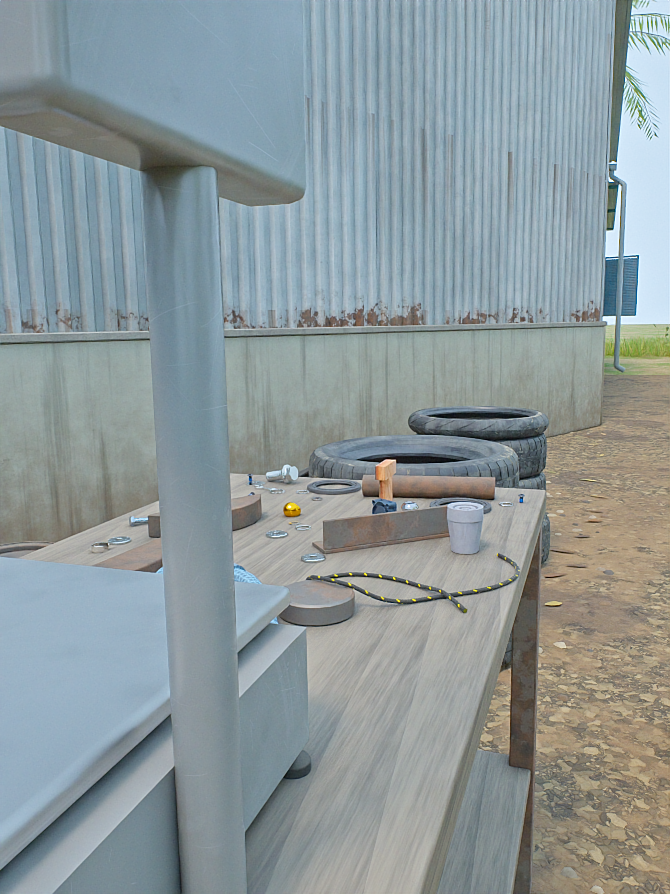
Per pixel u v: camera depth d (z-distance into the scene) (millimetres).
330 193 4333
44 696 332
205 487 284
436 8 4828
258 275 4025
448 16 4907
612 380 12183
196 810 304
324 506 1112
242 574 704
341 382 4511
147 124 227
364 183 4546
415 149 4819
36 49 187
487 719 1863
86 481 3417
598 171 6499
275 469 4213
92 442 3418
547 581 2841
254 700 387
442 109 4942
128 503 3581
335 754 471
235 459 4006
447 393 5265
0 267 3105
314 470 2216
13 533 3207
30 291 3196
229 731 304
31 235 3152
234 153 279
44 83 189
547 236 6048
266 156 305
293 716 439
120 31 211
